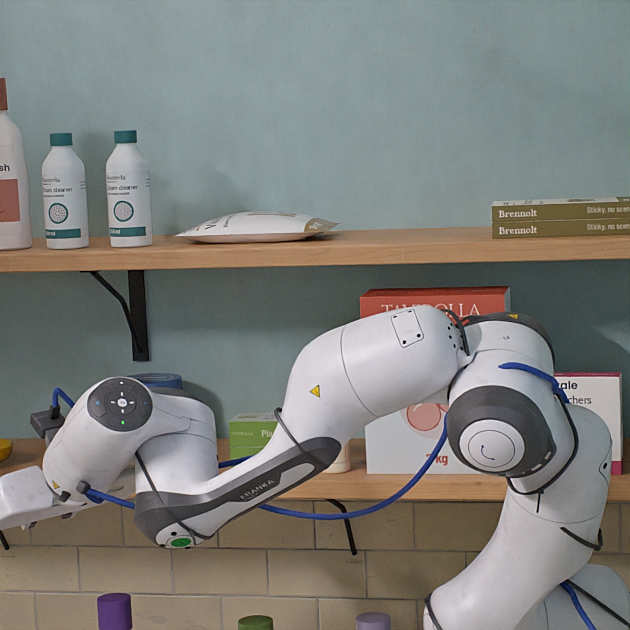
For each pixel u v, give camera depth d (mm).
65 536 2578
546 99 2347
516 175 2370
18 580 2605
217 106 2445
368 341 1787
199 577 2543
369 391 1789
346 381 1793
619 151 2337
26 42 2491
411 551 2469
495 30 2349
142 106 2468
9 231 2320
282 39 2412
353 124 2408
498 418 1719
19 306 2551
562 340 2389
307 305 2458
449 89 2373
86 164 2498
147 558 2556
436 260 2155
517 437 1725
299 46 2408
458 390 1773
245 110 2437
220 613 2544
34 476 1992
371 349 1782
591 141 2343
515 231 2173
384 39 2382
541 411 1755
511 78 2353
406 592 2479
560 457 1799
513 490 1836
